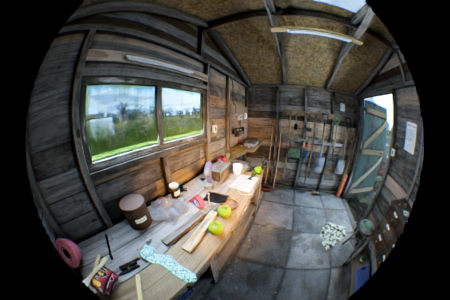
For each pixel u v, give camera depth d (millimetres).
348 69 880
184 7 513
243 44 1198
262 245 1098
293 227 1288
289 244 1027
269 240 1157
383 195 437
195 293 405
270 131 2297
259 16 664
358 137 1343
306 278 478
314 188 2029
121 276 148
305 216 1436
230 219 656
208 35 1087
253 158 2568
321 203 1620
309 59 1114
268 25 812
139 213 479
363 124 1179
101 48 290
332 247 715
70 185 243
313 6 343
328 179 1855
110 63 388
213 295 481
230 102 1787
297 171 2125
